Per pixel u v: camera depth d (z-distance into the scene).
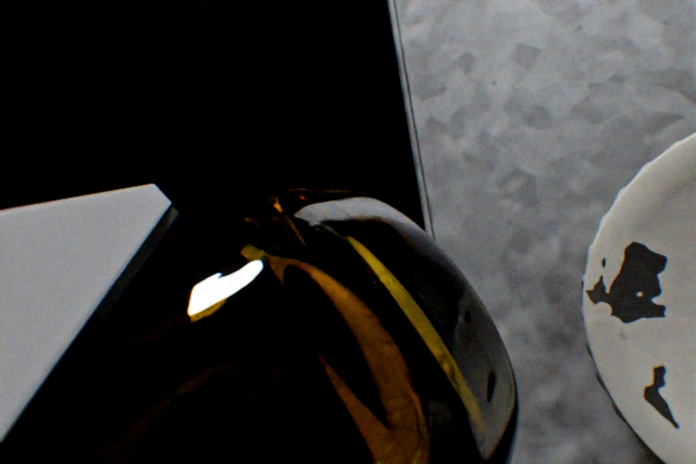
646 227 0.139
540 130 0.231
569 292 0.220
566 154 0.226
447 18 0.252
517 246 0.229
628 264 0.139
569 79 0.229
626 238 0.140
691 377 0.132
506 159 0.235
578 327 0.217
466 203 0.239
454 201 0.241
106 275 0.059
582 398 0.214
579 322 0.218
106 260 0.061
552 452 0.216
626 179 0.217
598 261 0.141
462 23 0.249
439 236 0.242
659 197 0.138
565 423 0.216
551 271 0.223
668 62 0.216
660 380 0.134
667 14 0.218
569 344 0.218
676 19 0.217
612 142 0.220
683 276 0.135
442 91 0.249
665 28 0.218
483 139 0.239
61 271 0.053
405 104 0.257
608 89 0.223
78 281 0.055
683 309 0.134
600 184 0.220
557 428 0.216
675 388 0.133
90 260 0.059
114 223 0.069
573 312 0.219
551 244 0.224
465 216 0.239
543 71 0.233
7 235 0.051
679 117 0.213
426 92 0.252
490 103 0.240
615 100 0.222
